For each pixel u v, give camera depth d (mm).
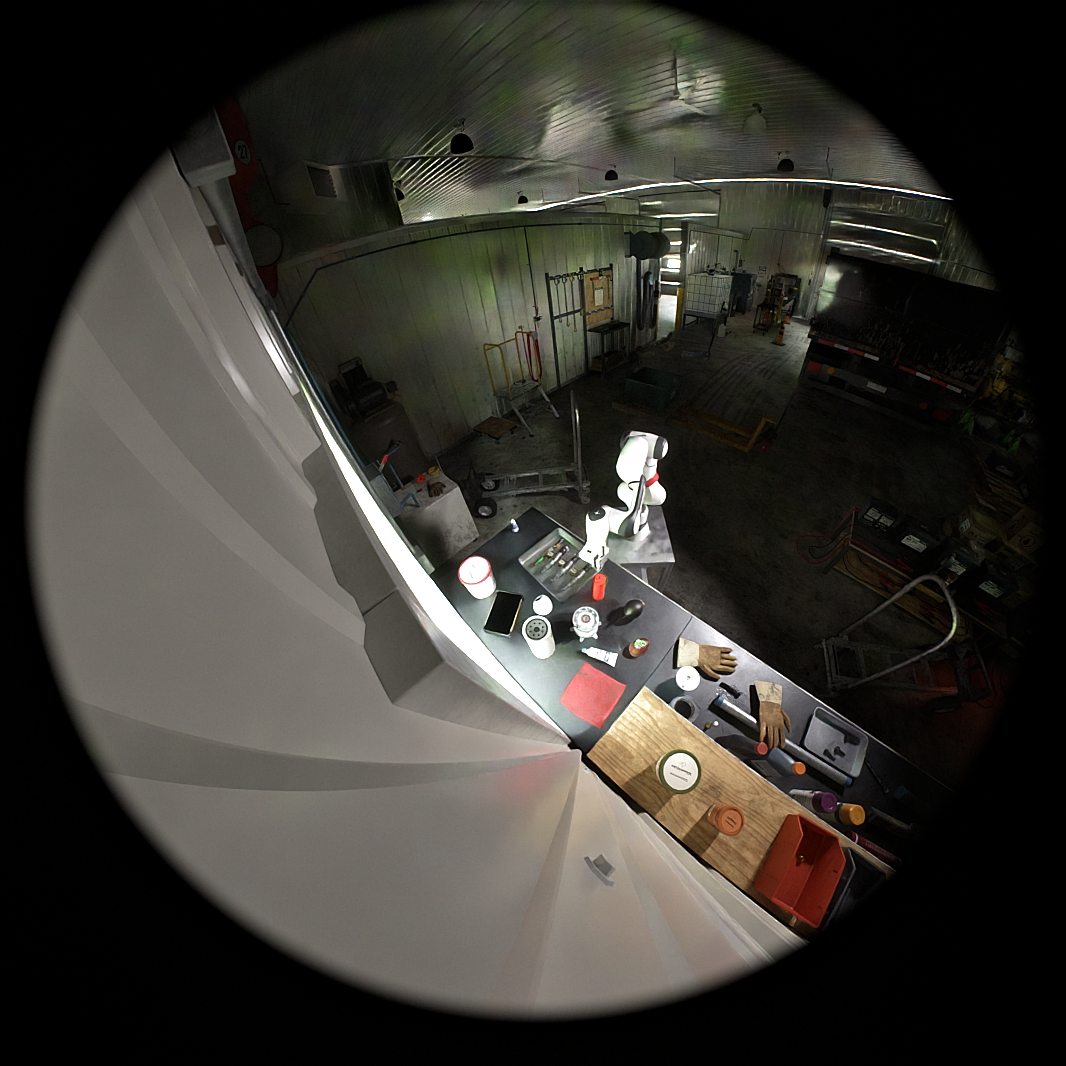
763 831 473
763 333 6893
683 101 1958
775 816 489
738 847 463
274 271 1712
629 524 1064
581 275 4242
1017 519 1277
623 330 5847
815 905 278
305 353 2458
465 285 3267
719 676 996
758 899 358
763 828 478
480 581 1327
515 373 4518
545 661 1183
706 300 6544
